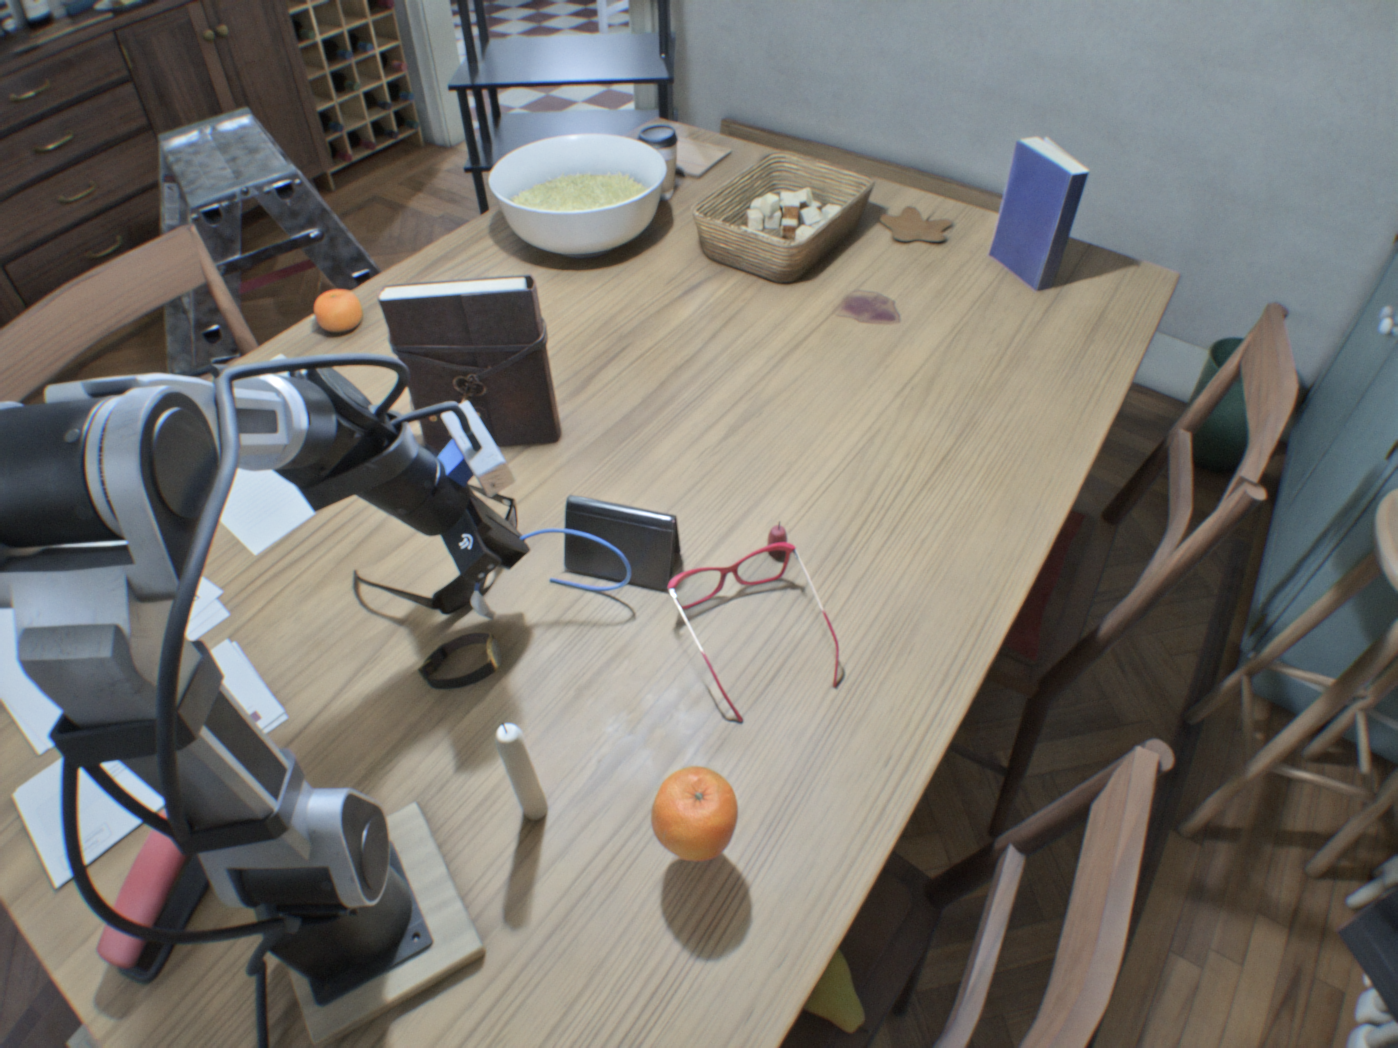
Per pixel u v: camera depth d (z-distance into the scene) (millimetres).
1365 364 1477
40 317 969
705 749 677
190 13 2158
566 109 3532
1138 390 2158
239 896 456
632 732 689
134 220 2298
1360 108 1492
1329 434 1527
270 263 2696
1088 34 1740
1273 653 1257
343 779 662
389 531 848
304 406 471
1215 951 1209
